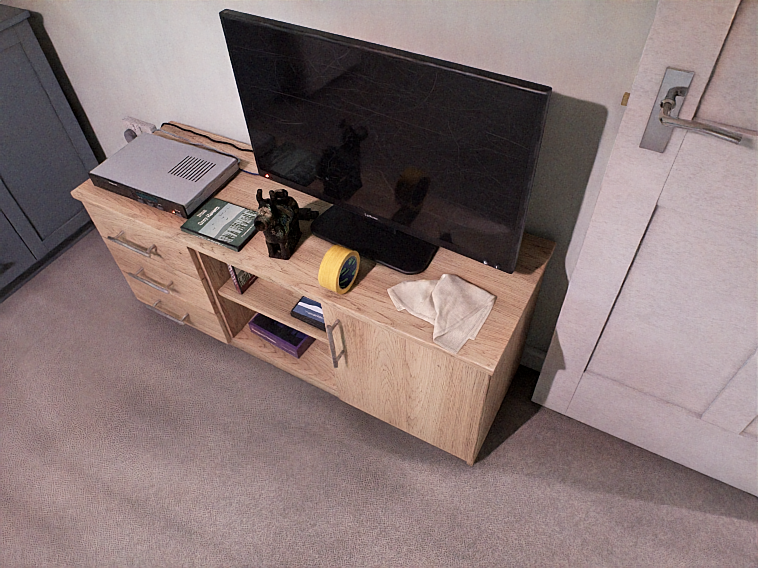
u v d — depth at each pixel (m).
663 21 0.801
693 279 1.096
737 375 1.189
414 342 1.179
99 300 2.014
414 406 1.413
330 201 1.365
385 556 1.388
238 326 1.775
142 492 1.523
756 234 0.965
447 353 1.144
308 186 1.373
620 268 1.153
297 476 1.539
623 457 1.533
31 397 1.745
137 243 1.592
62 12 1.719
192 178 1.488
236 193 1.519
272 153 1.363
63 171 2.042
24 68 1.782
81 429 1.662
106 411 1.701
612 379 1.427
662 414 1.401
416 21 1.145
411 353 1.240
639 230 1.067
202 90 1.640
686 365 1.263
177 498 1.509
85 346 1.874
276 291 1.600
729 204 0.940
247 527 1.450
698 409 1.341
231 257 1.351
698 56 0.809
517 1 1.014
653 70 0.855
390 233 1.364
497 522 1.432
